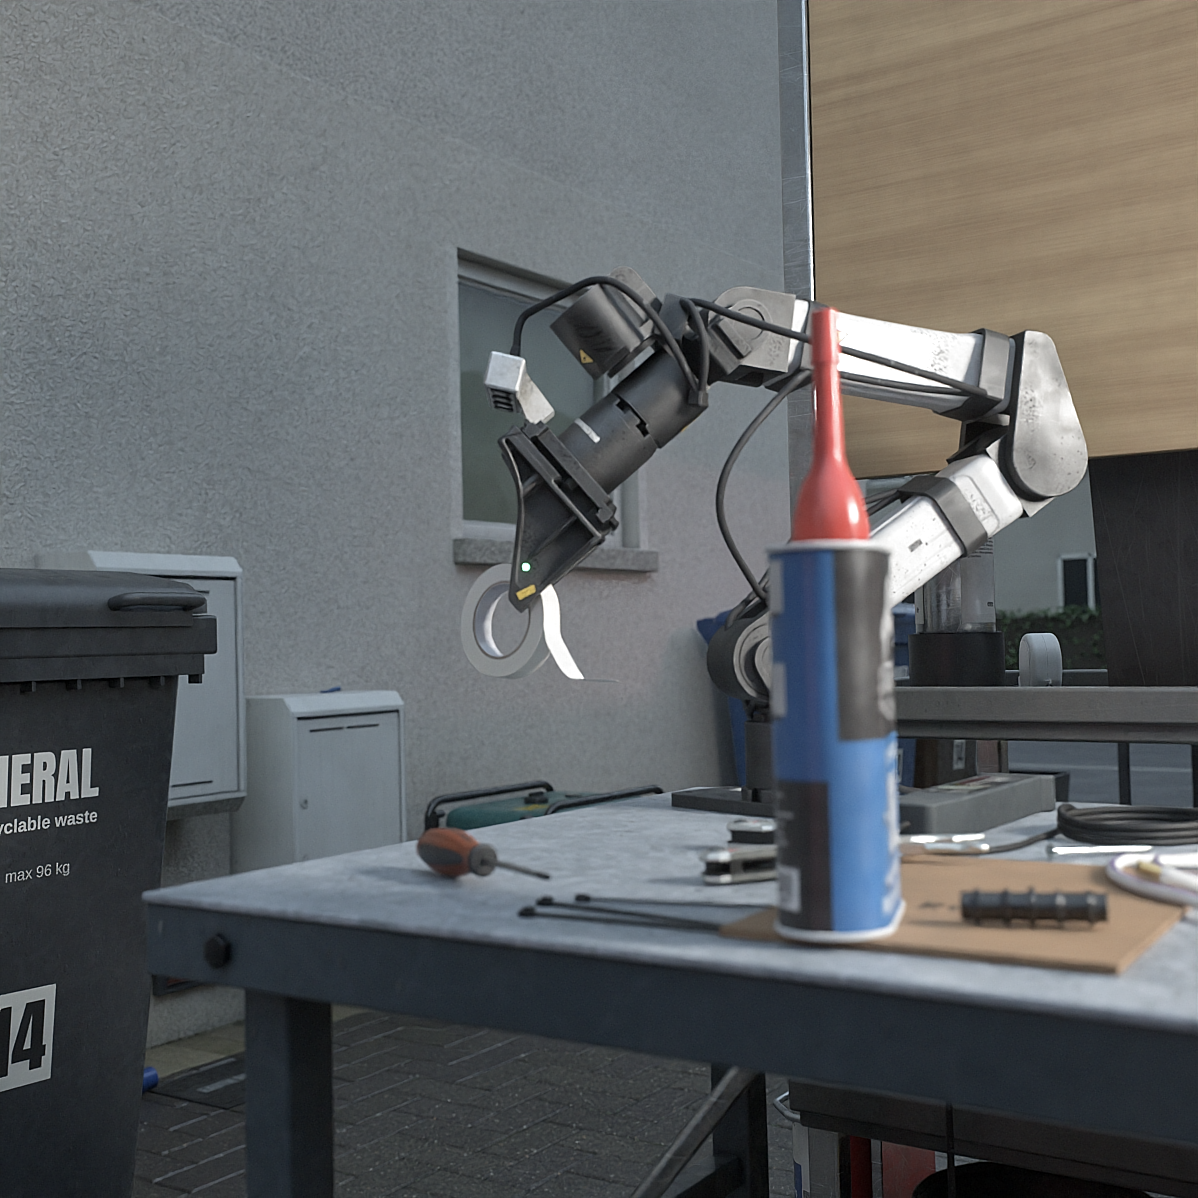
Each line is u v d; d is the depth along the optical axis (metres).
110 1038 1.970
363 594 4.122
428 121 4.429
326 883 0.818
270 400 3.858
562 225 4.989
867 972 0.572
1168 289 1.163
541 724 4.791
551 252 4.930
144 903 2.007
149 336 3.545
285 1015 0.787
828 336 0.658
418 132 4.388
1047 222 1.216
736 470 5.937
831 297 1.325
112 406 3.449
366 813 3.783
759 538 6.079
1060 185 1.211
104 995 1.959
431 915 0.714
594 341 1.049
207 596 3.395
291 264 3.936
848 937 0.607
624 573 5.226
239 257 3.785
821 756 0.611
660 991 0.620
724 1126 1.207
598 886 0.785
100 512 3.408
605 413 1.056
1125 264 1.181
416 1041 3.467
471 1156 2.682
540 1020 0.655
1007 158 1.236
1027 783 1.036
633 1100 2.985
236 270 3.775
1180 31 1.160
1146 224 1.172
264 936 0.754
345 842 3.716
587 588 5.030
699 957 0.607
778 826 0.628
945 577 1.413
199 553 3.646
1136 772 9.484
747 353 1.052
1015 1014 0.535
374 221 4.215
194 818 3.606
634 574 5.284
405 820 3.895
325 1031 0.809
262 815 3.624
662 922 0.669
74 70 3.398
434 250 4.427
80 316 3.383
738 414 5.971
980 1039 0.543
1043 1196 1.497
